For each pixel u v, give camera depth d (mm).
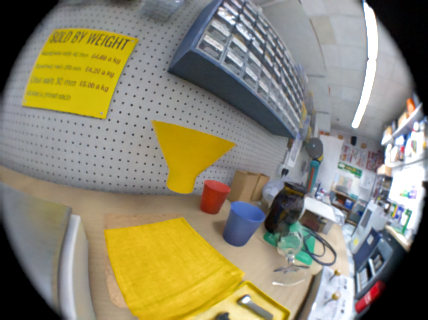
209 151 173
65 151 176
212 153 179
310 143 1150
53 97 109
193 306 82
